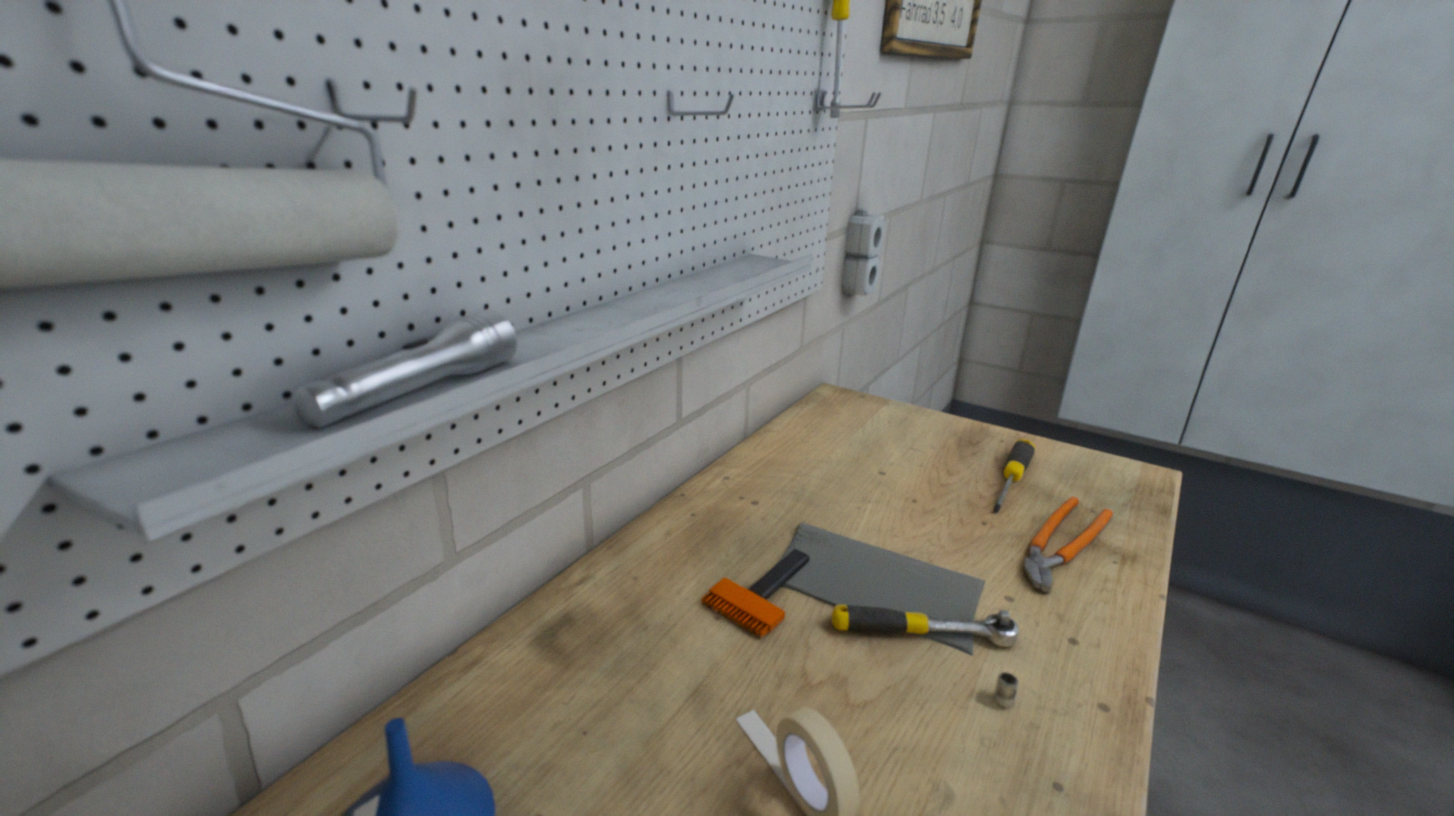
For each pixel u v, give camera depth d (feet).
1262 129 5.680
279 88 1.590
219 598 1.829
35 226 1.192
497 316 1.969
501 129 2.069
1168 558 3.168
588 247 2.478
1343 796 5.735
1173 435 6.652
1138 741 2.297
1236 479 7.199
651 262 2.796
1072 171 7.026
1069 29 6.699
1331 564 7.064
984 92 6.319
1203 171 5.925
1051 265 7.382
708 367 3.514
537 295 2.332
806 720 1.949
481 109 2.001
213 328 1.591
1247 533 7.314
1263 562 7.335
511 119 2.090
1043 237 7.336
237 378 1.652
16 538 1.433
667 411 3.298
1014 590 2.912
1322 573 7.125
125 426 1.513
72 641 1.547
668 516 3.288
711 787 2.069
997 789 2.112
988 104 6.520
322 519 1.904
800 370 4.478
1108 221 6.399
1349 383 5.925
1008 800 2.085
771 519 3.296
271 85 1.577
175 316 1.532
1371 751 6.125
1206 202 5.978
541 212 2.263
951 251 6.759
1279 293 5.943
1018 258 7.519
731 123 3.033
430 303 2.007
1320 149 5.565
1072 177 7.041
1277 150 5.677
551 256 2.343
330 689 2.158
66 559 1.499
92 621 1.563
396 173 1.840
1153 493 3.659
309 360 1.771
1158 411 6.647
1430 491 5.926
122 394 1.496
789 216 3.678
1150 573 3.063
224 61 1.504
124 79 1.393
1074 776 2.169
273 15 1.556
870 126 4.457
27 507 1.432
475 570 2.516
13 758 1.603
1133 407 6.739
